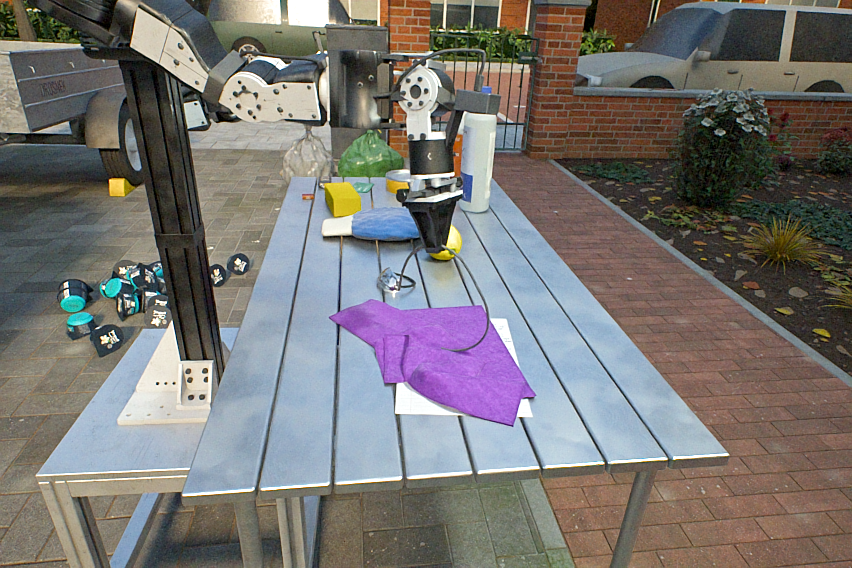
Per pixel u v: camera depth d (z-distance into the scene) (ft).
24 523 4.363
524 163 15.886
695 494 4.917
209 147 15.948
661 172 15.601
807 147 17.674
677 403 2.286
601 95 15.939
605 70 22.254
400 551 4.264
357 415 2.130
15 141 9.647
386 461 1.919
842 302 8.551
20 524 4.354
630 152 16.925
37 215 10.422
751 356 7.028
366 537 4.363
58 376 6.052
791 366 6.882
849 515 4.794
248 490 1.787
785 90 23.082
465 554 4.265
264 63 2.217
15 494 4.614
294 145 12.104
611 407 2.243
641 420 2.204
